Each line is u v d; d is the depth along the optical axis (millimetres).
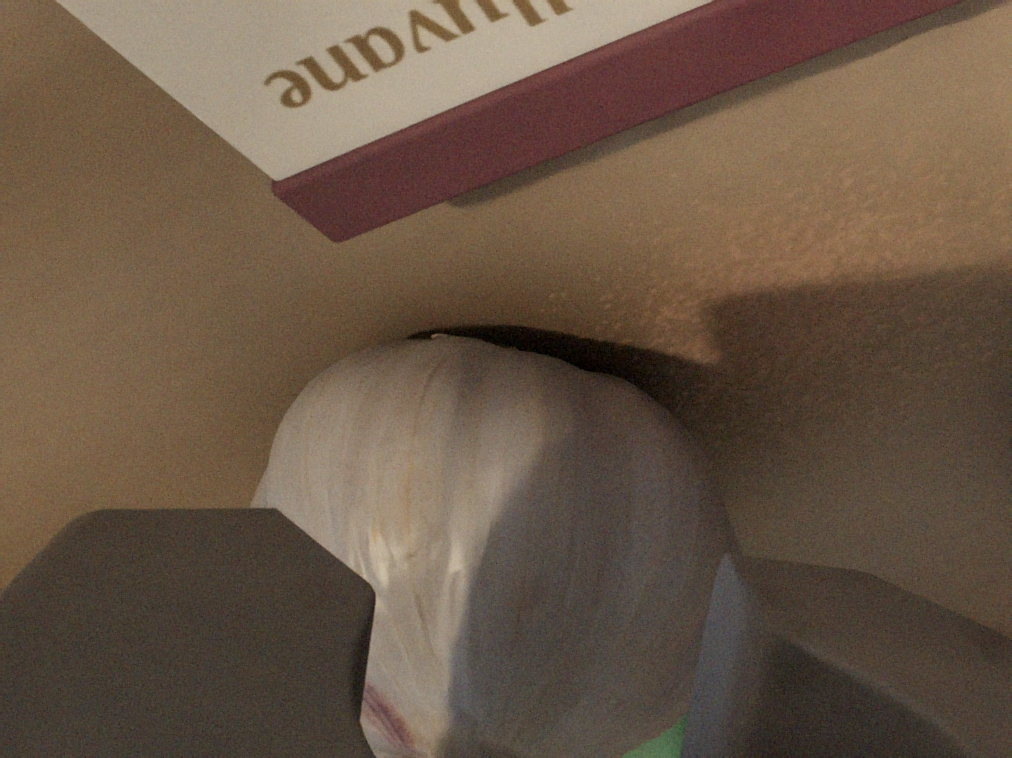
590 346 240
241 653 131
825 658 153
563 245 226
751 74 188
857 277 231
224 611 139
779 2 181
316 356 241
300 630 137
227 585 146
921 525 271
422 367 223
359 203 201
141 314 235
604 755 228
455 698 216
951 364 244
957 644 163
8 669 122
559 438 220
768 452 258
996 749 140
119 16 181
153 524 159
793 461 259
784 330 239
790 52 186
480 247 226
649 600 221
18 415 251
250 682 127
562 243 226
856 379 246
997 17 201
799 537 273
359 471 215
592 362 243
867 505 267
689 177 218
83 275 229
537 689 217
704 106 210
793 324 238
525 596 214
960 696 149
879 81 207
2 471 260
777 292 233
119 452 257
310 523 217
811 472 261
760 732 160
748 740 162
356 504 214
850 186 219
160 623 135
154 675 125
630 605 220
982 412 252
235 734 119
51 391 247
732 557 180
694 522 225
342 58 186
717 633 180
